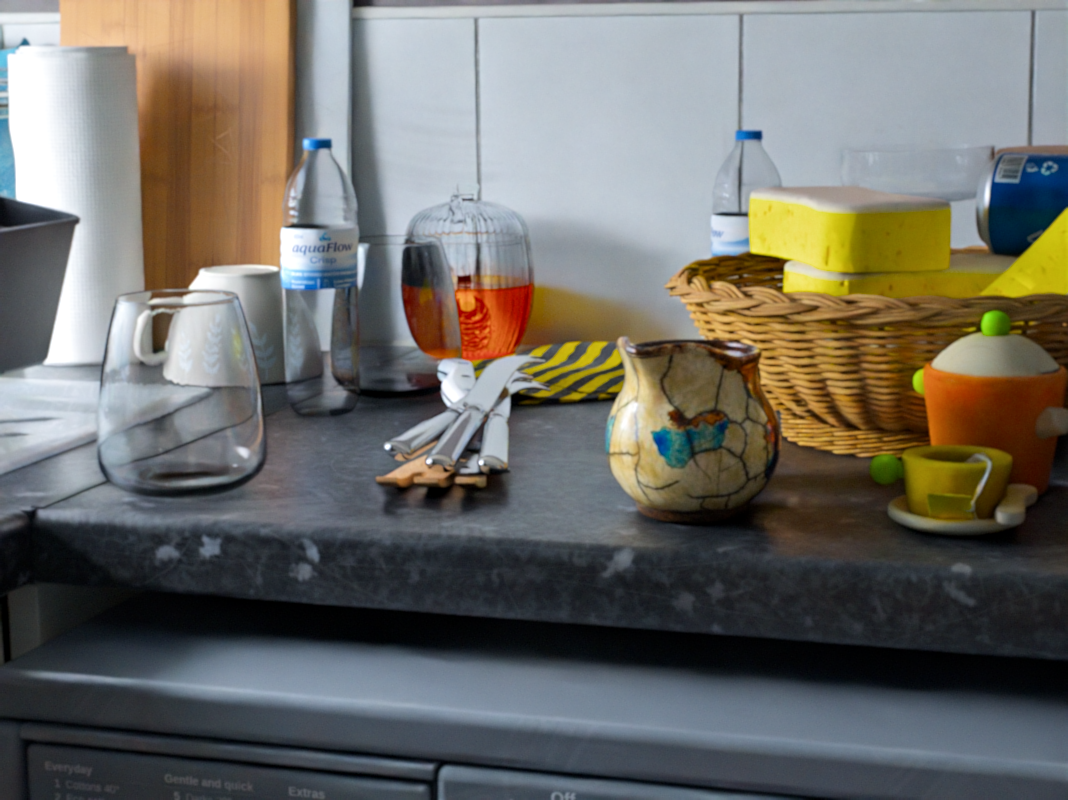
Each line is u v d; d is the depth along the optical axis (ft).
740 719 3.141
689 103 5.132
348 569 3.455
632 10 5.132
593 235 5.260
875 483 3.762
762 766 3.054
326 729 3.259
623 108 5.183
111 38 5.466
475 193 5.336
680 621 3.295
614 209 5.232
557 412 4.503
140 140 5.455
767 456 3.427
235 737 3.316
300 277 4.400
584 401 4.635
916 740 3.039
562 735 3.142
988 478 3.324
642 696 3.255
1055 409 3.528
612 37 5.163
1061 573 3.128
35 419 4.640
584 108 5.213
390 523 3.493
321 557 3.466
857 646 3.507
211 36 5.381
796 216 4.143
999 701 3.212
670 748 3.092
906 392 3.810
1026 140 4.904
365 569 3.446
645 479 3.412
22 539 3.598
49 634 3.709
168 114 5.428
